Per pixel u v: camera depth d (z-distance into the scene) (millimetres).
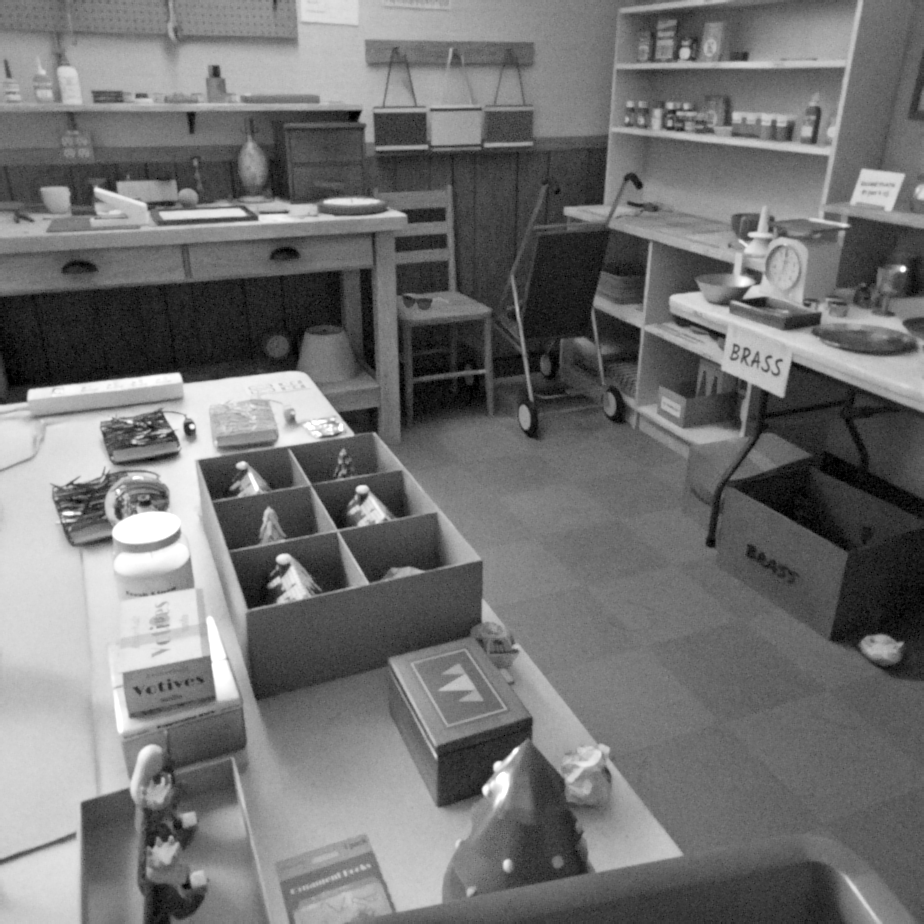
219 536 994
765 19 3032
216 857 717
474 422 3595
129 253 2751
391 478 1167
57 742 828
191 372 3406
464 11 3416
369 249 3050
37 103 2927
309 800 777
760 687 2057
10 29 2879
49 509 1286
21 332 3233
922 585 2455
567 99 3720
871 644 2136
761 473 2671
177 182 3244
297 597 903
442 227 3652
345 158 3216
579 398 3863
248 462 1217
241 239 2814
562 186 3865
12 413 1641
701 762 1833
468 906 397
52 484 1363
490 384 3599
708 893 413
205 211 2979
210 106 3036
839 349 2039
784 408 2936
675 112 3395
